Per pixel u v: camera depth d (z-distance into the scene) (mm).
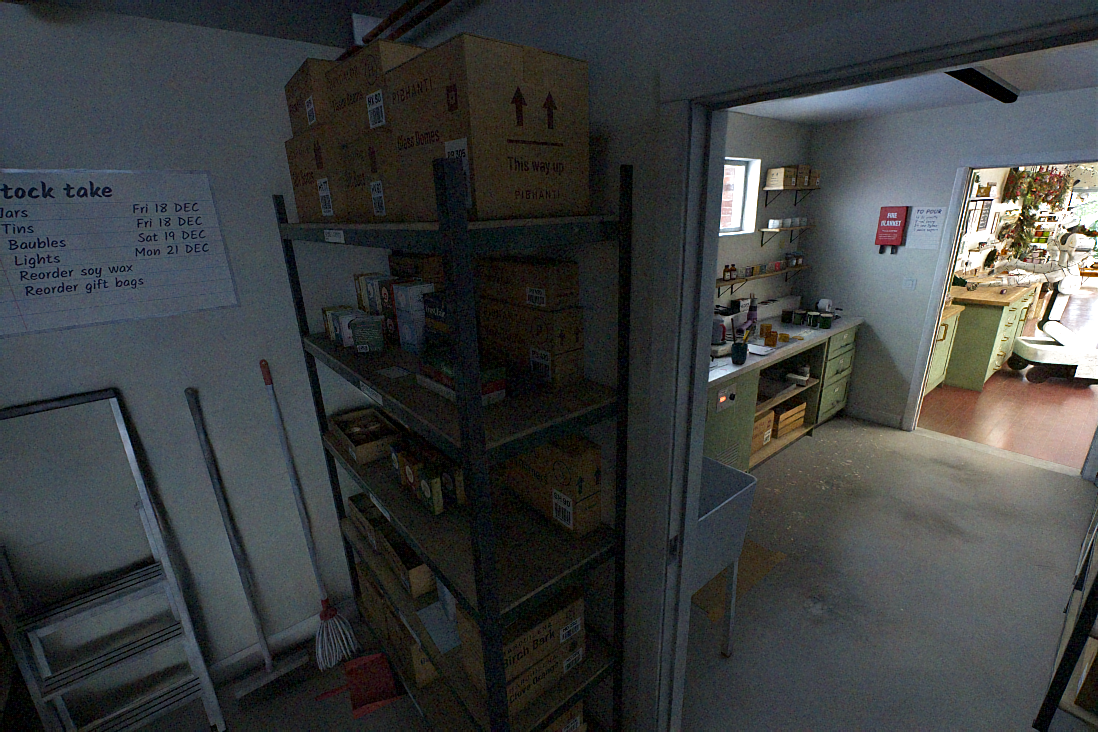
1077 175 9851
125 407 1629
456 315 852
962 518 2906
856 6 689
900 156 3642
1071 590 2250
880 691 1903
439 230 830
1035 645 2065
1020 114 3103
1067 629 1972
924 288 3716
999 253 6672
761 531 2865
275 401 1884
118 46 1422
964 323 4735
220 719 1794
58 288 1452
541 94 924
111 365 1581
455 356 891
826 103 3143
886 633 2158
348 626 2140
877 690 1907
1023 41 596
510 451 1005
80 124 1411
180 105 1541
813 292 4358
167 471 1747
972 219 5459
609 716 1654
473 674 1374
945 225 3530
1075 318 7383
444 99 877
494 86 854
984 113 3233
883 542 2731
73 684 1521
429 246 877
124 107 1461
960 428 4029
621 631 1442
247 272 1764
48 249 1419
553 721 1331
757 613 2293
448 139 897
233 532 1840
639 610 1393
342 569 2275
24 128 1343
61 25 1341
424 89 916
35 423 1496
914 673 1969
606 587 1494
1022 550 2623
